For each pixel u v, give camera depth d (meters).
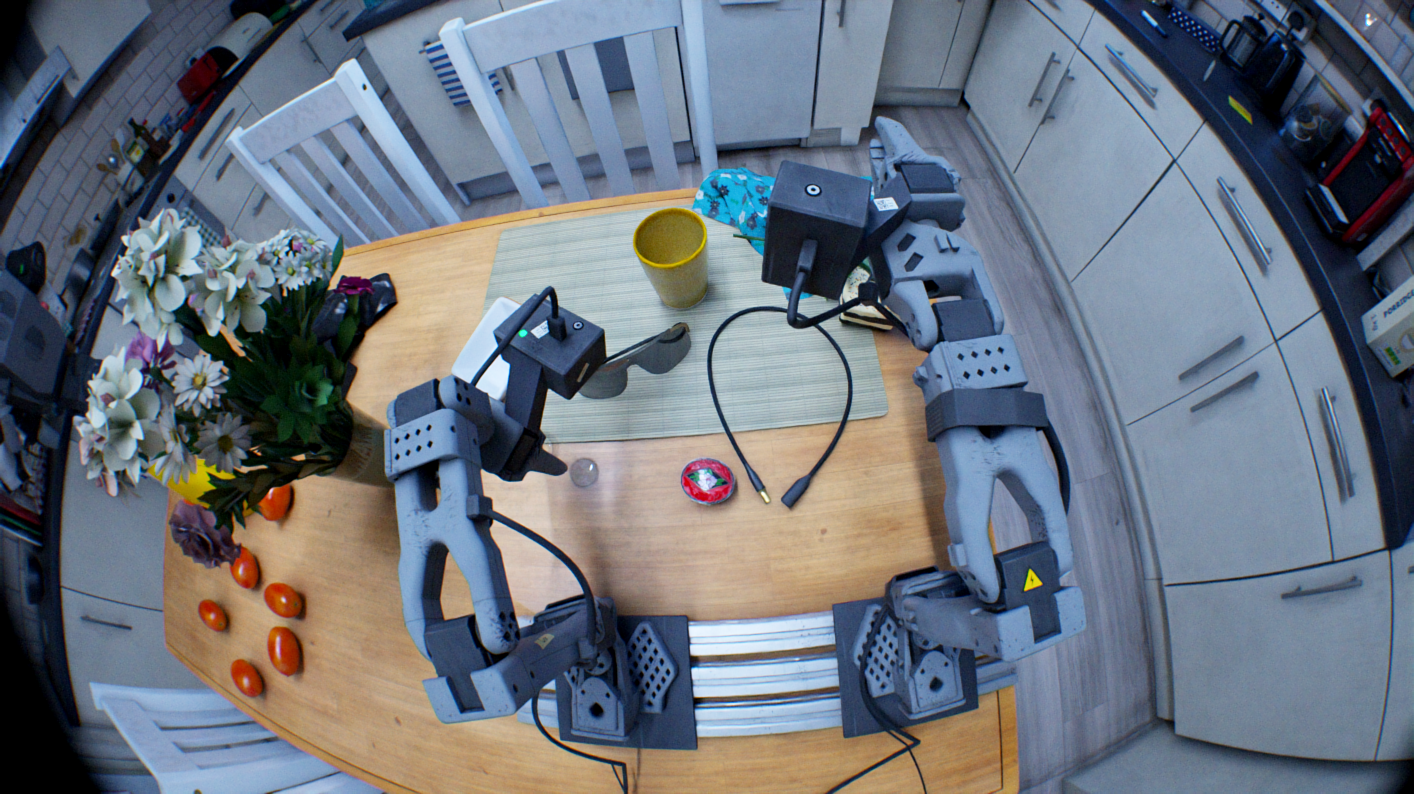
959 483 0.200
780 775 0.326
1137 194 0.925
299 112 0.541
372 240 1.638
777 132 1.600
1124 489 1.111
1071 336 1.358
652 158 0.864
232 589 0.357
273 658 0.290
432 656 0.156
